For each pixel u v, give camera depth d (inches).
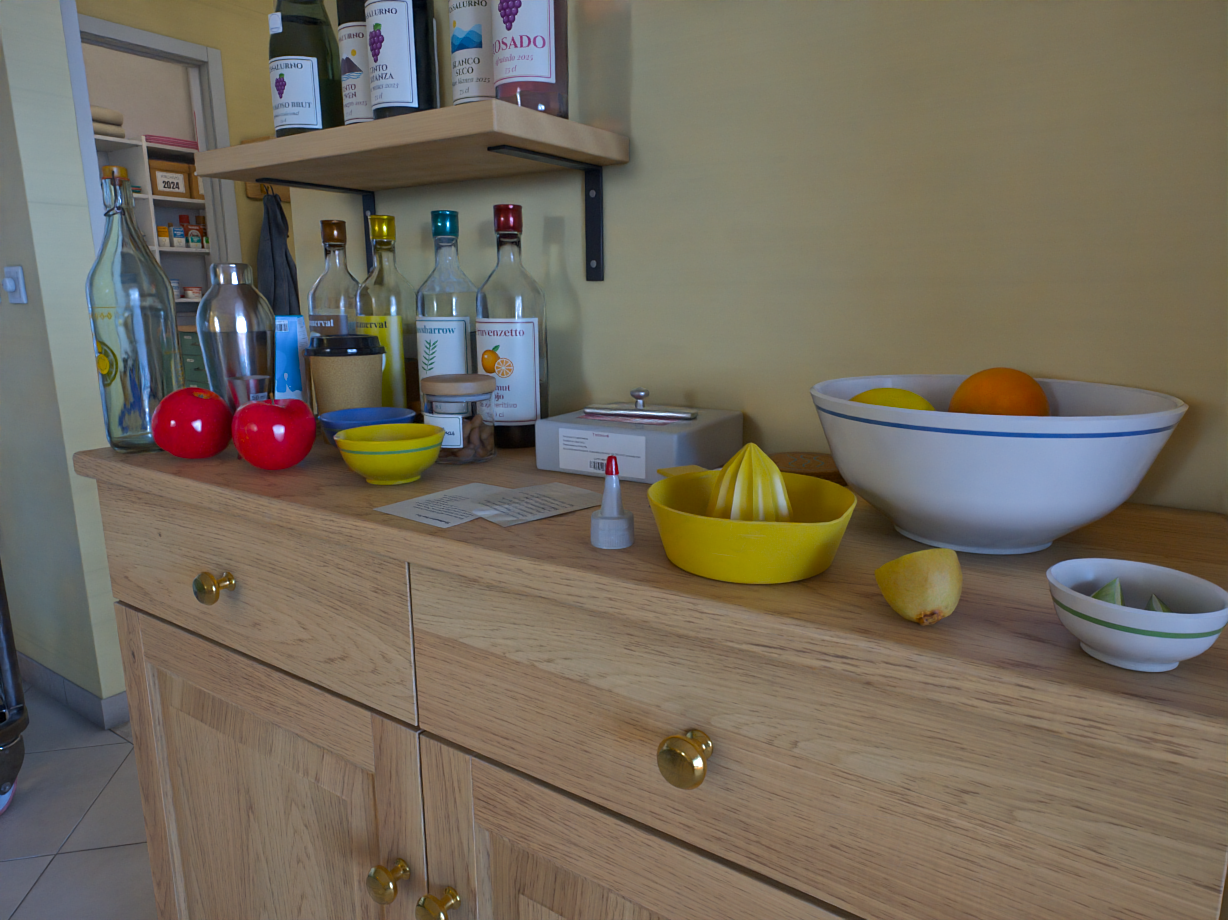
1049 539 20.96
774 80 30.96
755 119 31.65
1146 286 25.48
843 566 20.52
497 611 23.19
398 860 28.04
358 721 28.13
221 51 132.86
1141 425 18.28
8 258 72.64
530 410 35.90
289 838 32.36
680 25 32.73
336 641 28.03
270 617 30.19
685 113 33.27
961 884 16.75
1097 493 19.16
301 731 30.37
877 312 30.29
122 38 120.02
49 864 60.15
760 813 19.27
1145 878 14.75
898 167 28.99
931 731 16.54
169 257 193.10
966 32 27.06
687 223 34.09
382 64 34.05
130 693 38.43
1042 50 25.94
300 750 31.10
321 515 26.08
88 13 116.42
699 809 20.29
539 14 29.90
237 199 137.77
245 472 31.65
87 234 72.62
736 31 31.47
